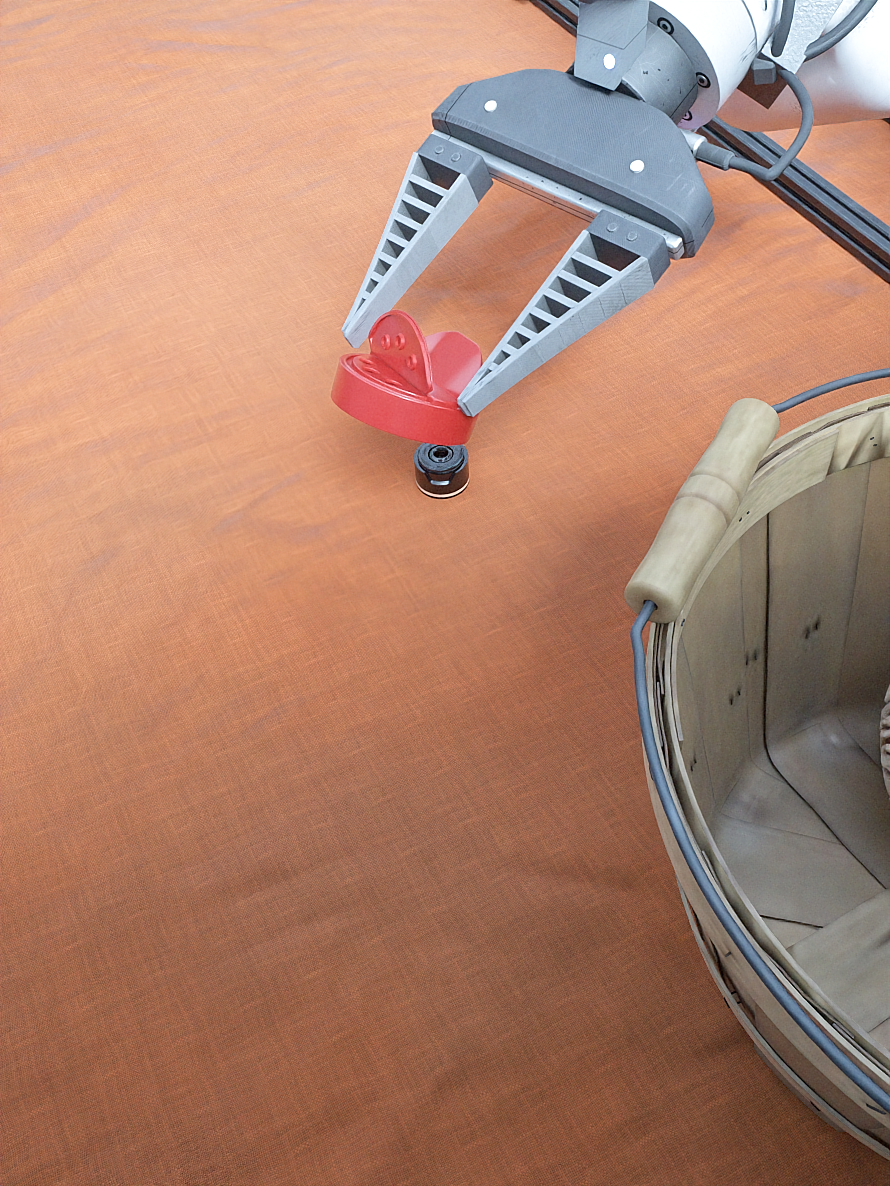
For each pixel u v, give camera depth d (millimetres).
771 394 646
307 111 876
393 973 447
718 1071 418
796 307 694
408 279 491
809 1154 399
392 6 982
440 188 486
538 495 606
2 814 501
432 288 726
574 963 446
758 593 432
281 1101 419
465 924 458
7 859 487
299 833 487
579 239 451
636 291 450
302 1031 435
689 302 703
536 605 559
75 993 449
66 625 567
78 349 705
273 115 875
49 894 476
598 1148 403
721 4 450
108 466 638
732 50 460
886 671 492
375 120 862
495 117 479
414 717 522
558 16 939
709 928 301
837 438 393
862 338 673
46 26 993
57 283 750
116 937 462
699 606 397
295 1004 441
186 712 530
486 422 644
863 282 706
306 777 505
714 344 677
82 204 809
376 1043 430
